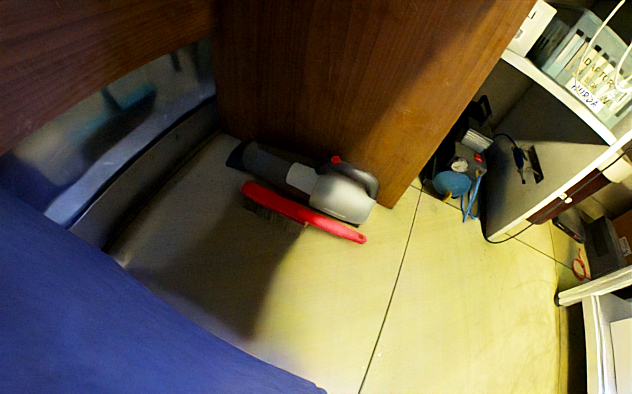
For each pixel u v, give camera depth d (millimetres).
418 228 593
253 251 438
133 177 356
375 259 511
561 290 625
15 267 52
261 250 445
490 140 538
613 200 868
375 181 446
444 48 278
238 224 458
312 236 497
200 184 476
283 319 385
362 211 471
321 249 487
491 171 780
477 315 498
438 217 635
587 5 415
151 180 412
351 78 361
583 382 442
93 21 134
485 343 460
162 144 405
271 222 480
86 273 129
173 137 429
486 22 231
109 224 323
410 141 423
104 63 175
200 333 246
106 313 99
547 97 569
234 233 445
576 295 516
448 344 440
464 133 563
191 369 116
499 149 782
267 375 219
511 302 545
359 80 360
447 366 411
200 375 116
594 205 935
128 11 166
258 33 331
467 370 414
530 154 574
